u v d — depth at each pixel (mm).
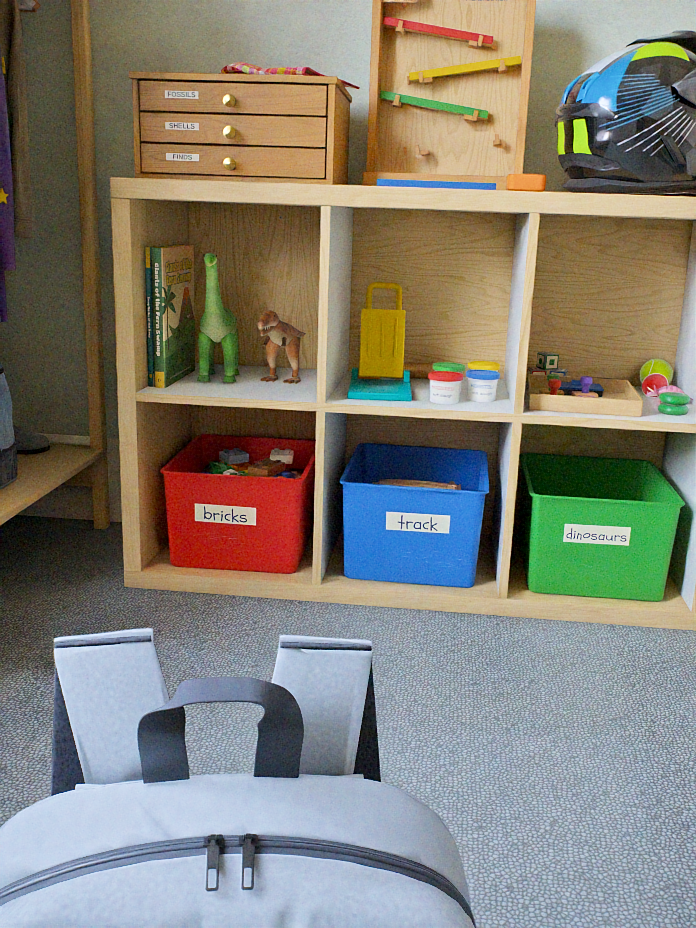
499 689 1452
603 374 1939
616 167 1532
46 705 1358
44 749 1249
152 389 1717
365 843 524
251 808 522
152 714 514
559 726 1352
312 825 521
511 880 1034
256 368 1985
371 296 1819
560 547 1706
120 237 1608
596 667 1536
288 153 1604
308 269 1947
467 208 1534
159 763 530
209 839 497
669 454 1915
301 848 506
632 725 1362
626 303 1896
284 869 495
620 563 1703
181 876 487
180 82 1589
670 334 1903
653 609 1689
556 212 1521
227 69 1637
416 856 535
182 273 1800
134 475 1724
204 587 1770
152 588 1782
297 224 1925
